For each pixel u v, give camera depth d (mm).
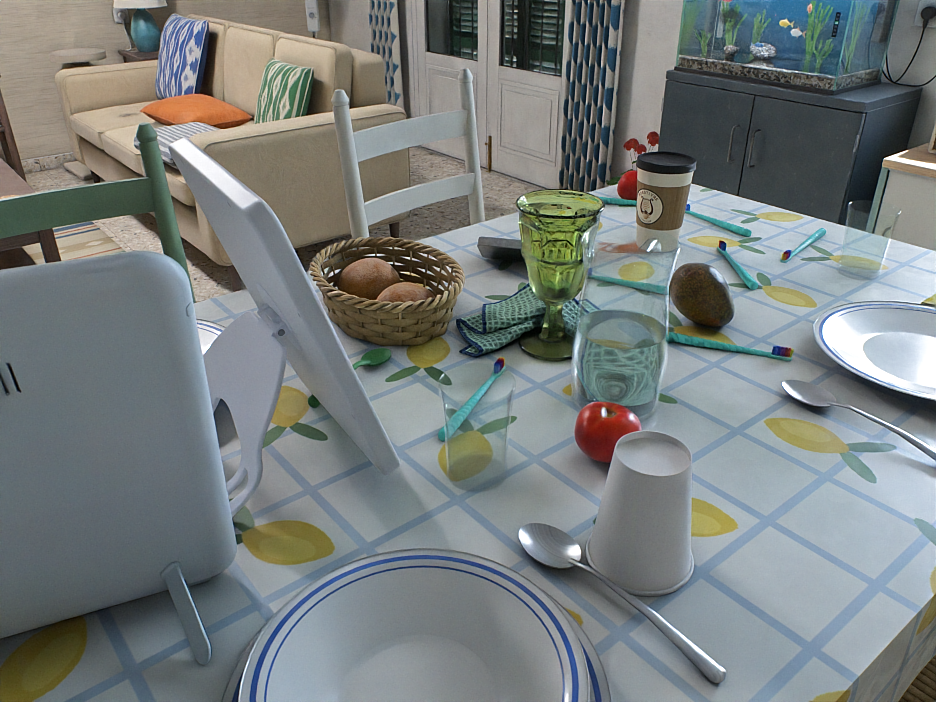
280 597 621
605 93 3384
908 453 786
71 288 414
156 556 584
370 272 1063
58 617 585
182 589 587
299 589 628
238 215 571
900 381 886
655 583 618
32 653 574
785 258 1223
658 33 3213
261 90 3097
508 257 1217
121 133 3377
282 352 682
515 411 856
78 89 3810
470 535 683
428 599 580
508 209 3775
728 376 920
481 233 1347
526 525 680
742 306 1088
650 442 631
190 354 476
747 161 2648
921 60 2480
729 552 663
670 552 610
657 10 3183
